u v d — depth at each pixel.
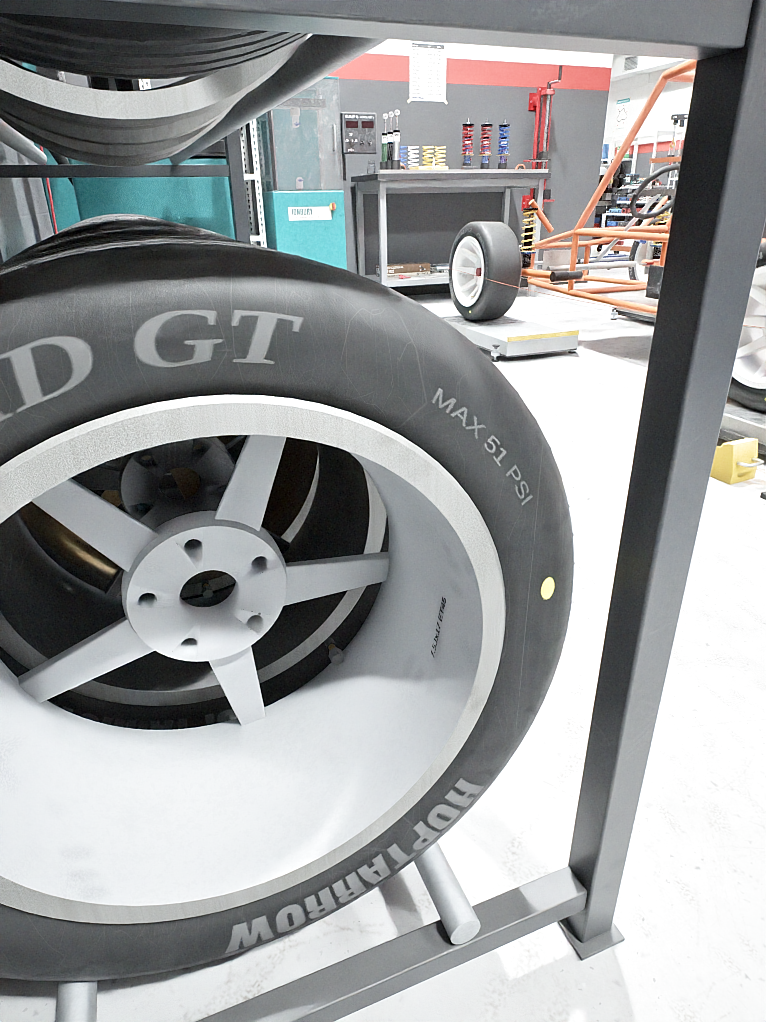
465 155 4.977
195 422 0.387
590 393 2.627
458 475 0.481
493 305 3.450
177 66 0.423
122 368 0.358
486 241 3.321
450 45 4.785
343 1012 0.577
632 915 0.717
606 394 2.610
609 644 0.550
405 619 0.664
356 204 4.935
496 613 0.544
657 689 0.549
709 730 0.963
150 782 0.629
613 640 0.544
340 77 4.605
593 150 5.524
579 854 0.657
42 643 0.722
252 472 0.596
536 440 0.492
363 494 0.799
